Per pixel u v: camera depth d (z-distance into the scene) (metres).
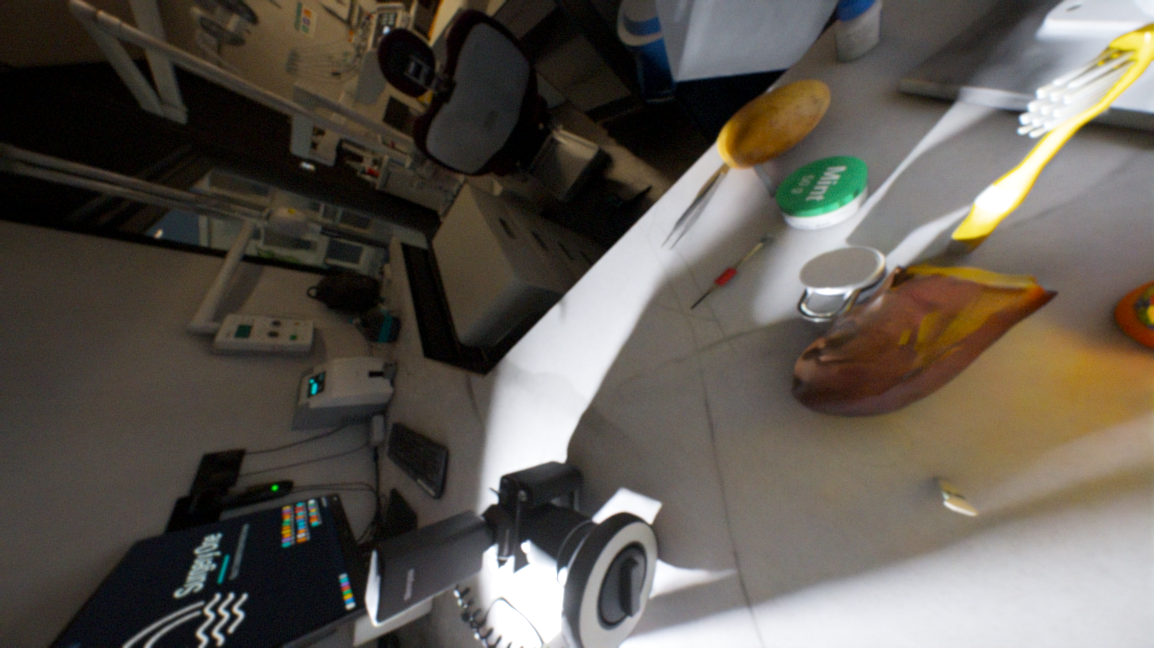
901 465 0.194
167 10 2.875
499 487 0.348
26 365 0.829
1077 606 0.146
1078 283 0.160
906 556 0.186
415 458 0.755
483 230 0.928
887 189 0.220
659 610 0.288
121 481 0.752
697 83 0.881
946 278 0.158
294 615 0.491
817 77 0.265
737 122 0.250
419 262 1.529
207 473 0.837
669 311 0.333
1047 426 0.160
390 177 3.065
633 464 0.334
